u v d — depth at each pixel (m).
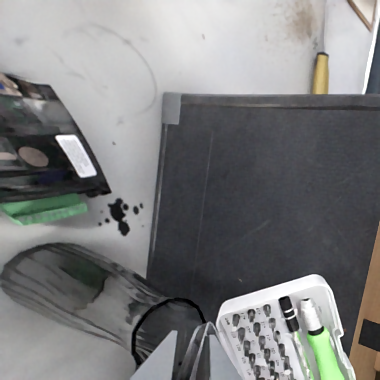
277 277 0.364
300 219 0.345
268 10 0.541
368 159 0.304
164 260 0.462
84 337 0.446
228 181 0.394
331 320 0.248
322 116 0.326
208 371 0.145
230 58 0.507
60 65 0.376
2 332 0.390
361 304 0.315
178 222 0.443
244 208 0.383
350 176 0.314
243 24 0.512
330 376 0.245
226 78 0.509
